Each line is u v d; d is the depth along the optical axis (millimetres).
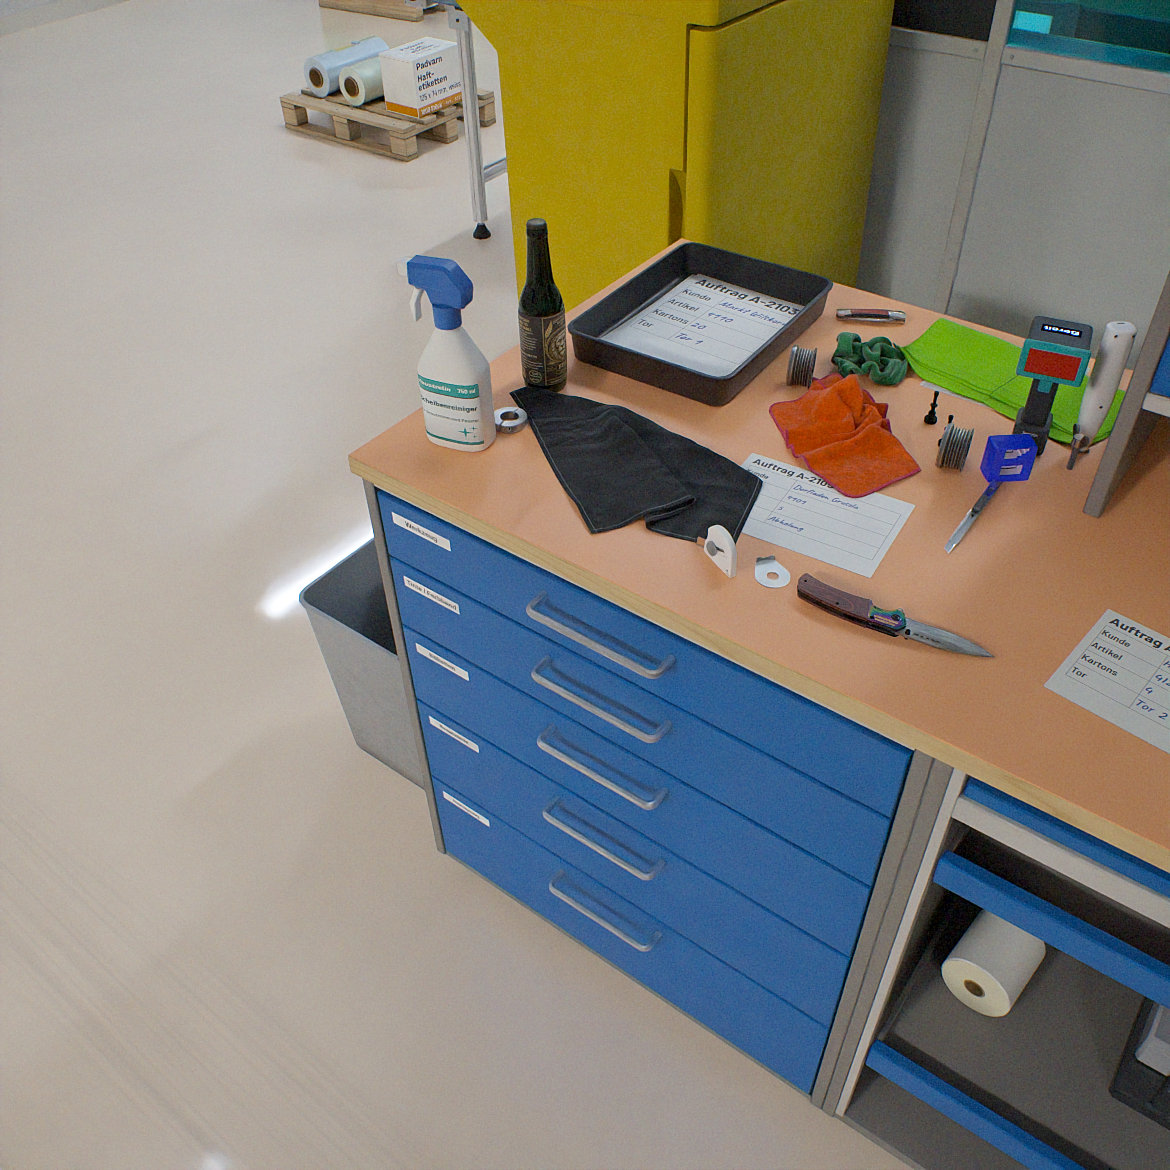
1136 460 1300
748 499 1252
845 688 1032
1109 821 913
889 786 1081
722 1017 1609
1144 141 2456
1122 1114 1348
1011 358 1464
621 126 2184
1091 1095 1367
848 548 1186
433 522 1327
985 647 1069
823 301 1553
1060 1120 1345
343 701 2094
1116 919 1085
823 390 1387
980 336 1497
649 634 1185
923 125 2746
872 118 2614
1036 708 1008
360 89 4674
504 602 1330
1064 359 1176
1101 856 962
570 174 2358
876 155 2866
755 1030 1566
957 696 1022
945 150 2747
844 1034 1414
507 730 1513
